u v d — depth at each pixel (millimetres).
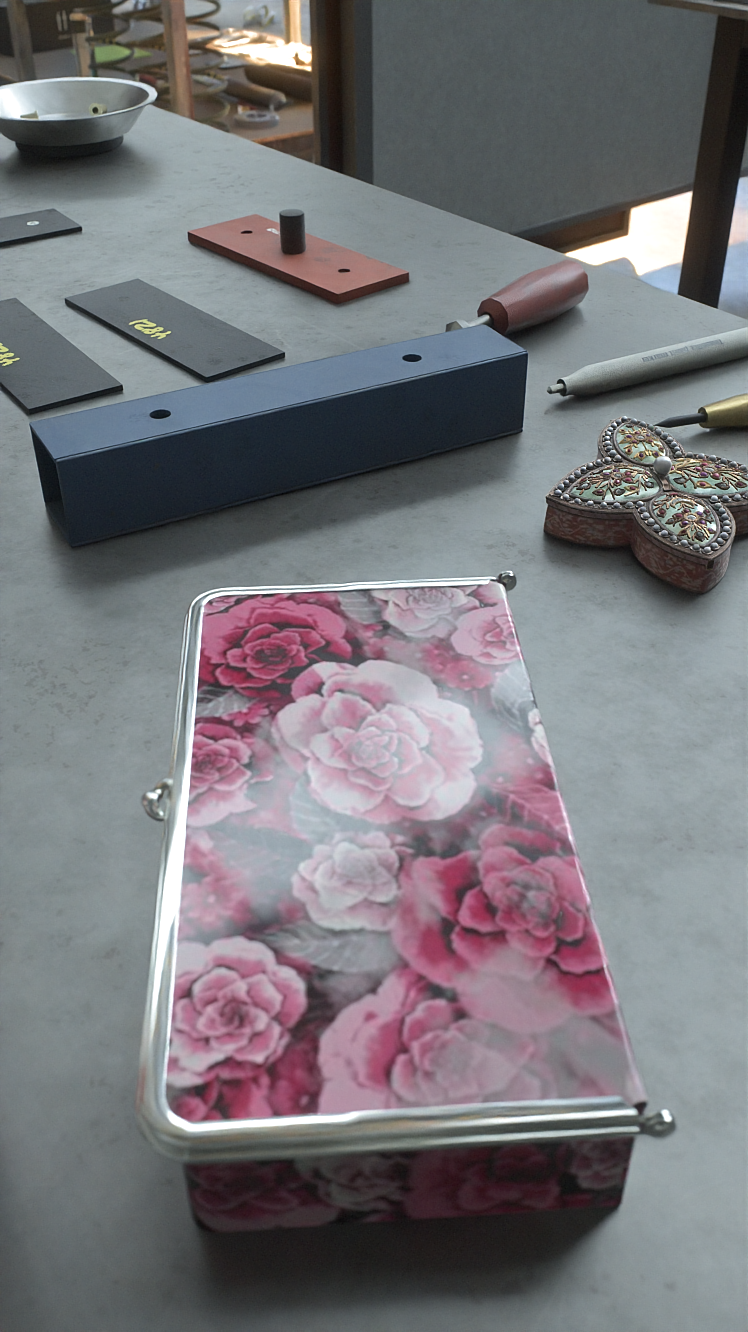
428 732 337
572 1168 262
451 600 389
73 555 495
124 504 499
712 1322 252
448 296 724
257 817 311
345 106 2648
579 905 286
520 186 3055
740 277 3318
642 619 455
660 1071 300
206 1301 257
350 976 270
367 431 537
